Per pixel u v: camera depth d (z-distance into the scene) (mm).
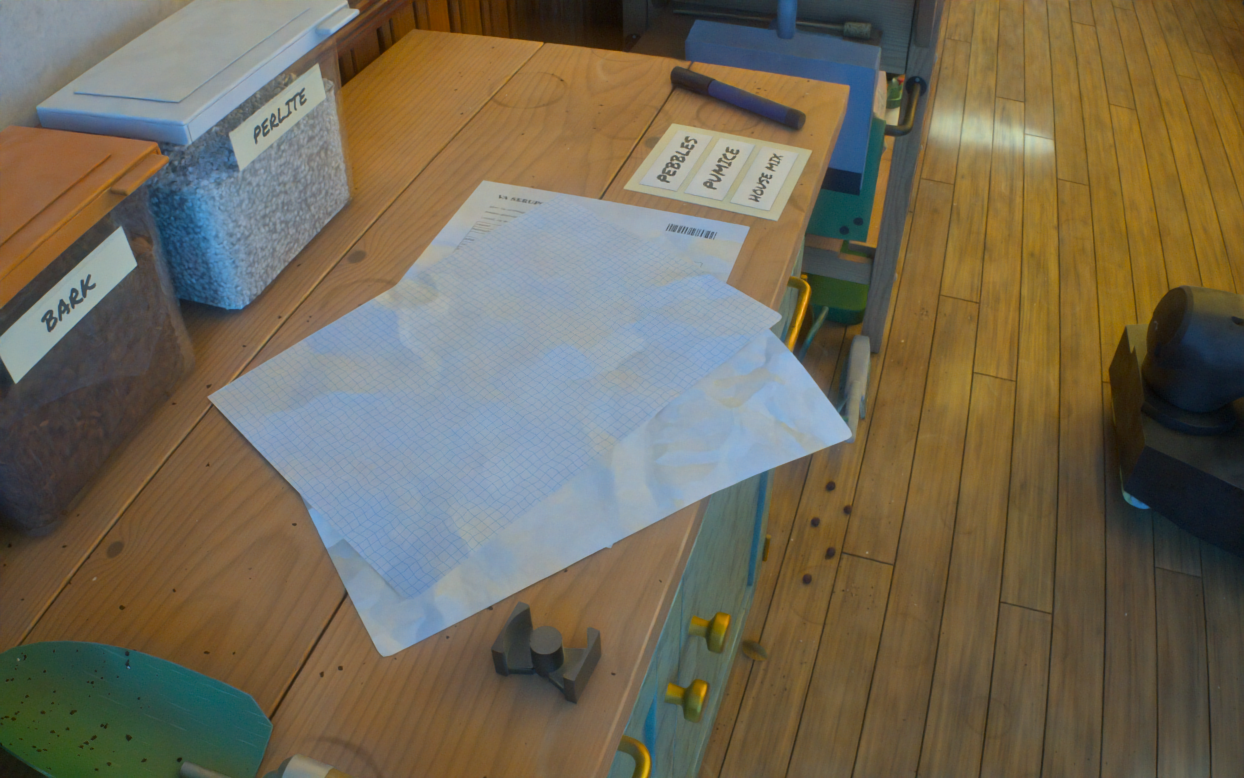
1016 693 1292
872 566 1458
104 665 418
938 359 1791
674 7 1460
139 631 455
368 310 631
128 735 403
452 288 645
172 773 393
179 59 572
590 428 550
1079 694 1285
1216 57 2865
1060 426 1661
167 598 469
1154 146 2399
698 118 812
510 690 434
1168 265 2010
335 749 412
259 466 534
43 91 593
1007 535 1492
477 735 418
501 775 404
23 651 419
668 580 477
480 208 716
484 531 498
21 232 438
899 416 1686
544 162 763
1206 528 1403
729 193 725
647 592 472
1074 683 1298
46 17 577
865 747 1246
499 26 1214
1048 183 2246
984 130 2431
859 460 1614
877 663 1337
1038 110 2522
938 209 2157
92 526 503
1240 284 1964
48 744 385
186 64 566
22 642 450
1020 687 1299
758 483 1119
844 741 1253
